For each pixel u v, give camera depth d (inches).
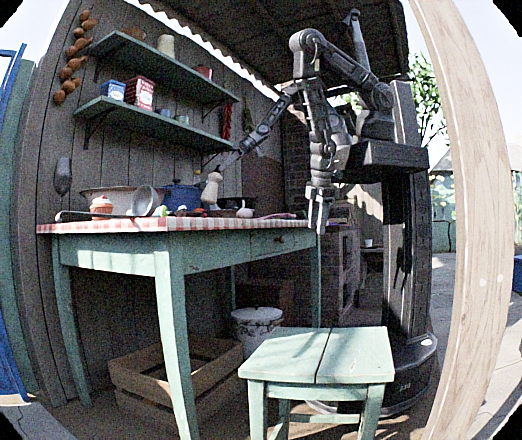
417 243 44.26
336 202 195.94
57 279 38.73
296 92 58.91
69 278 40.24
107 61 46.60
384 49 101.62
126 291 55.61
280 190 125.02
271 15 77.78
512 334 50.63
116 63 51.63
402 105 45.24
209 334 79.12
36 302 37.01
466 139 13.63
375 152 38.20
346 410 37.33
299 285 92.48
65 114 42.85
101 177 51.27
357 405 36.62
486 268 13.12
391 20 79.34
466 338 13.38
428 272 44.82
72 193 45.37
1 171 35.67
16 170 36.22
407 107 45.42
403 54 104.45
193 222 29.67
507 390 28.22
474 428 23.92
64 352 40.39
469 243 13.66
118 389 40.68
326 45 34.07
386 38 91.95
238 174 96.14
